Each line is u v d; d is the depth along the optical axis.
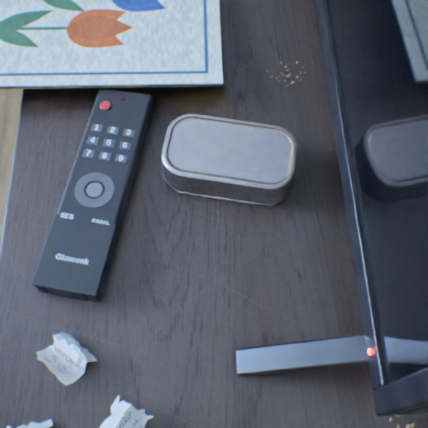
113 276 0.392
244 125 0.416
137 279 0.391
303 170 0.432
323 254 0.401
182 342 0.372
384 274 0.294
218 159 0.403
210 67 0.447
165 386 0.360
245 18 0.500
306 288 0.390
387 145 0.285
